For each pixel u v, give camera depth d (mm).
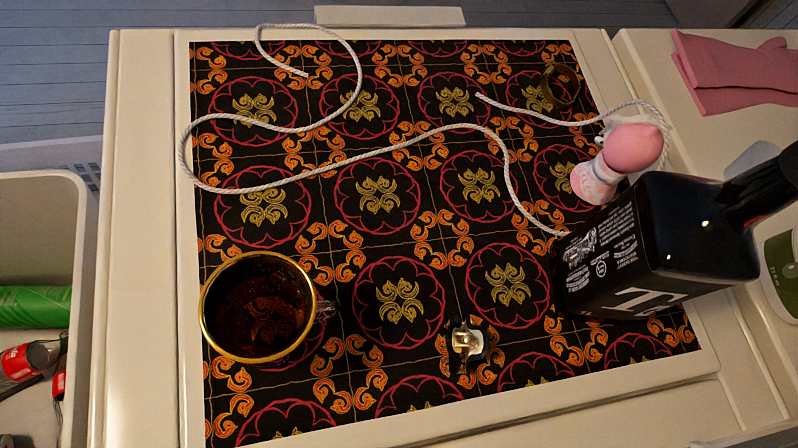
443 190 510
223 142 486
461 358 434
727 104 672
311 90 534
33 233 603
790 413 521
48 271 701
